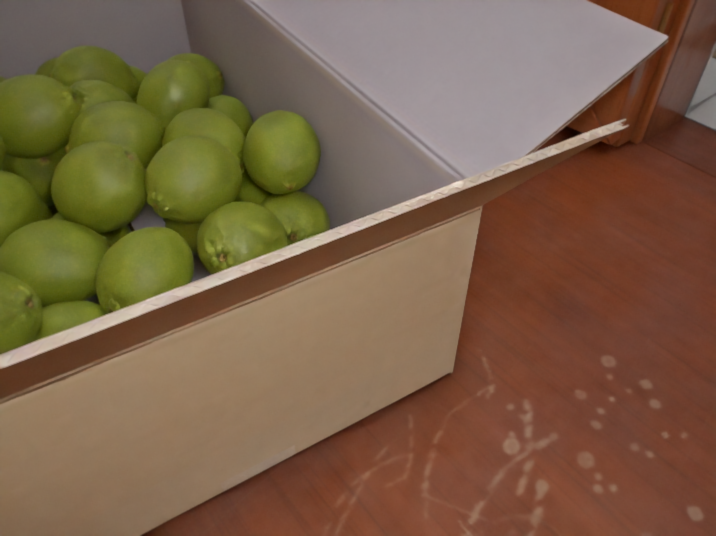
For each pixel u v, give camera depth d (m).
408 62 0.406
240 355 0.305
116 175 0.425
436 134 0.366
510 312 0.487
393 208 0.196
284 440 0.375
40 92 0.464
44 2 0.620
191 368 0.292
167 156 0.430
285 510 0.372
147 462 0.318
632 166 0.630
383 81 0.406
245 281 0.196
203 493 0.363
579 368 0.449
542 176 0.617
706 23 0.600
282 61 0.502
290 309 0.303
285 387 0.342
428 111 0.378
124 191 0.429
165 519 0.359
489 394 0.432
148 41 0.694
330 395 0.372
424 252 0.333
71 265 0.409
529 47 0.373
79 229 0.424
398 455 0.398
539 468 0.393
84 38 0.658
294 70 0.487
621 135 0.643
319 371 0.350
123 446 0.301
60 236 0.411
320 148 0.489
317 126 0.487
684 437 0.410
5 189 0.423
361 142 0.431
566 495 0.380
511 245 0.543
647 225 0.564
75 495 0.304
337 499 0.377
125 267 0.393
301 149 0.464
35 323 0.371
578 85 0.344
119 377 0.271
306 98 0.486
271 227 0.432
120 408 0.283
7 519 0.289
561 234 0.554
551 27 0.374
